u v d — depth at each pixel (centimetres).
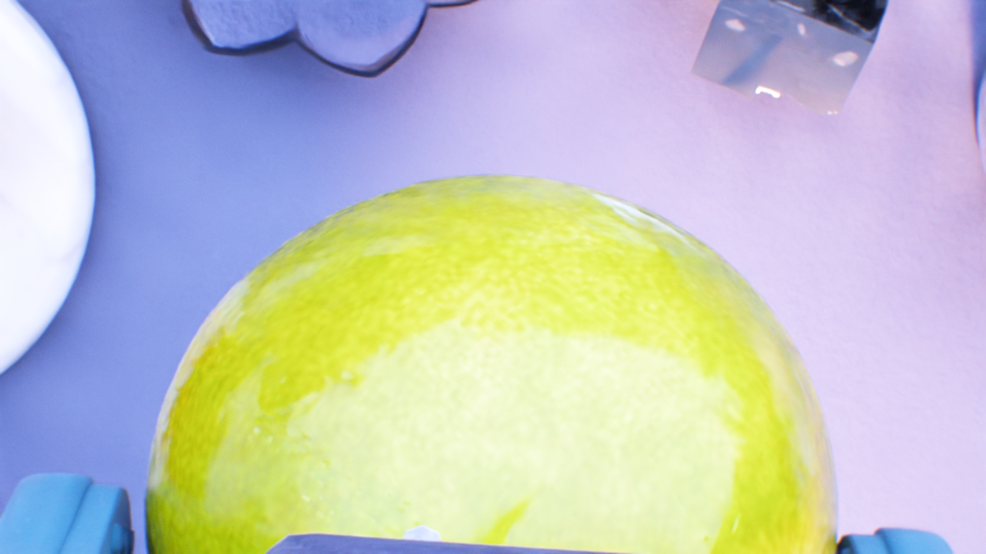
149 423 35.5
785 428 18.6
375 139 35.0
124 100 34.8
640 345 18.2
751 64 32.4
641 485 17.7
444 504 17.6
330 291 18.7
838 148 35.2
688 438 18.0
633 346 18.1
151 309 35.3
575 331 18.1
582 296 18.3
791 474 18.6
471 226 18.9
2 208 33.8
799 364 19.6
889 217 35.4
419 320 18.2
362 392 18.0
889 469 35.9
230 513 18.5
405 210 19.4
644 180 35.2
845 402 35.8
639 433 17.8
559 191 19.9
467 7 34.7
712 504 18.0
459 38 34.8
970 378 35.8
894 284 35.5
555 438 17.7
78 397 35.4
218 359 19.1
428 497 17.6
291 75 34.8
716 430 18.1
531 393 17.8
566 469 17.6
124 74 34.7
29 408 35.4
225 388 18.8
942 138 35.2
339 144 35.0
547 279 18.4
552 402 17.8
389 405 17.9
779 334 19.5
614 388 17.9
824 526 19.2
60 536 18.7
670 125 35.1
